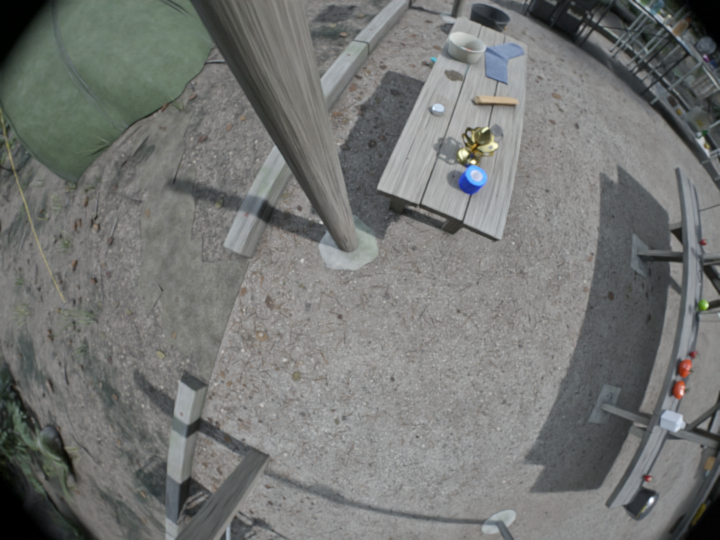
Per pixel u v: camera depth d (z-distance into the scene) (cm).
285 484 87.1
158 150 106.3
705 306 44.0
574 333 93.2
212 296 98.0
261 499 85.6
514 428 88.7
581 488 79.9
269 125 23.0
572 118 107.9
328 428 90.9
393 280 97.9
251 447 89.8
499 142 56.7
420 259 98.7
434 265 98.2
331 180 38.6
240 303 97.8
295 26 12.5
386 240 99.8
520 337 93.9
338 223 59.5
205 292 98.3
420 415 91.1
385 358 94.3
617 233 98.6
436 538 80.6
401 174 55.8
